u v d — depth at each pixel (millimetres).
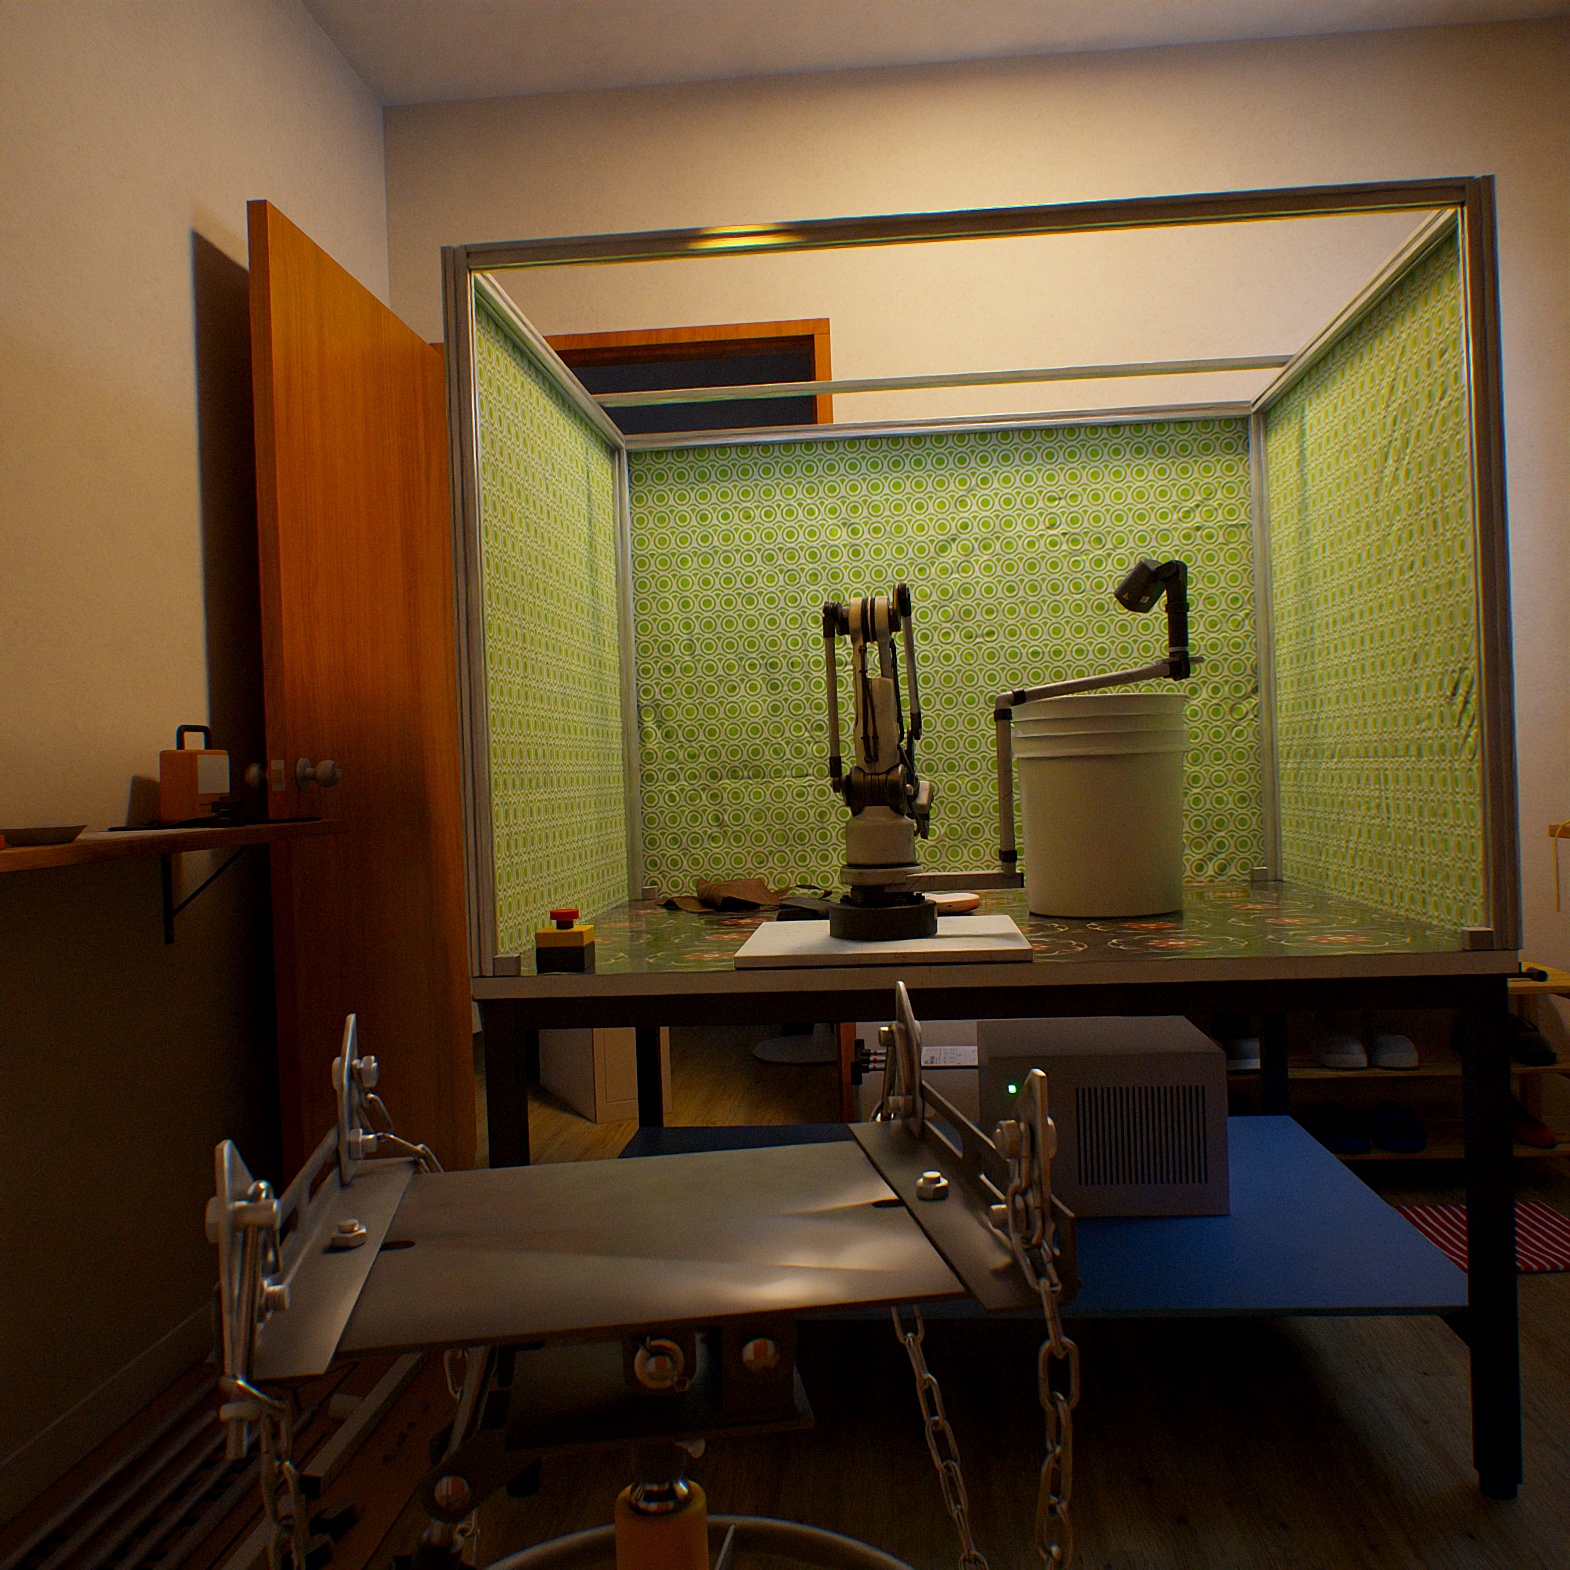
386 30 3107
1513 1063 2994
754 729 2909
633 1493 675
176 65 2435
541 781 2234
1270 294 3285
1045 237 3327
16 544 1942
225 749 2529
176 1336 2266
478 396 1964
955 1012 1799
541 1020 1843
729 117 3386
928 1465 1894
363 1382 2211
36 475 1993
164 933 2296
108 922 2134
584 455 2641
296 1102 2478
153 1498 1826
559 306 3424
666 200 3400
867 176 3360
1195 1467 1860
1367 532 2223
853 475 2888
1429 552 1970
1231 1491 1796
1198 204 1762
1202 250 3297
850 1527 1746
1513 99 3237
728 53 3266
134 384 2264
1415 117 3255
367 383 2920
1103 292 3317
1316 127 3274
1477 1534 1673
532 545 2232
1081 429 2849
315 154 3030
